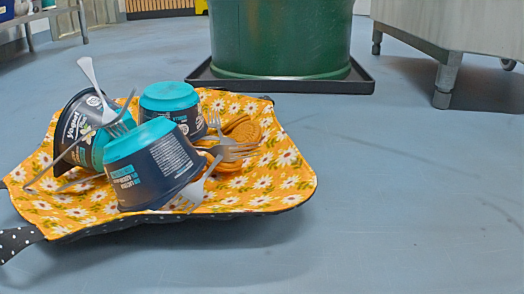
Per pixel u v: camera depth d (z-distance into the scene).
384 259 0.241
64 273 0.227
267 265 0.242
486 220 0.269
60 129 0.300
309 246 0.259
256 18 0.585
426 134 0.447
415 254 0.242
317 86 0.610
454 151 0.397
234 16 0.606
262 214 0.235
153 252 0.255
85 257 0.246
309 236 0.270
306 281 0.226
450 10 0.442
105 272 0.233
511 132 0.449
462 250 0.239
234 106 0.469
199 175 0.338
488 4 0.409
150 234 0.275
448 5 0.443
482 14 0.420
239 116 0.391
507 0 0.396
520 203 0.284
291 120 0.502
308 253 0.252
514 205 0.283
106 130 0.310
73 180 0.341
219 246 0.262
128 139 0.255
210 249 0.259
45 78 0.862
